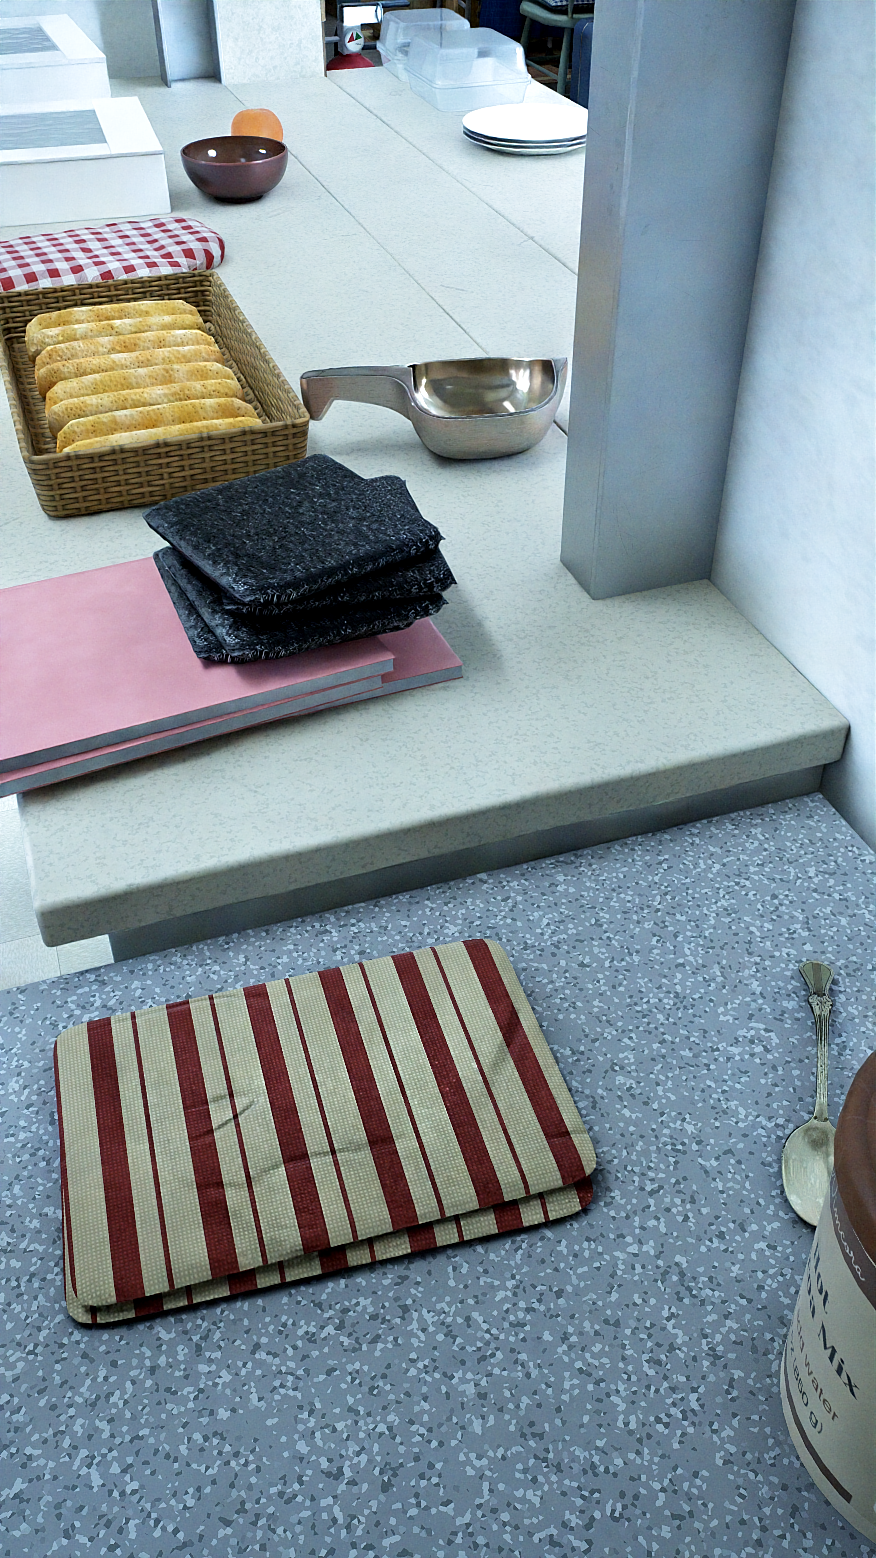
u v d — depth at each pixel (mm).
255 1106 566
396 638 786
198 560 735
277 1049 590
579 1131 557
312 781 697
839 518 707
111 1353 498
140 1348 499
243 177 1453
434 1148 549
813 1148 562
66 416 980
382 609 734
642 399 759
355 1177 539
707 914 675
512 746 719
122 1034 597
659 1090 590
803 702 750
